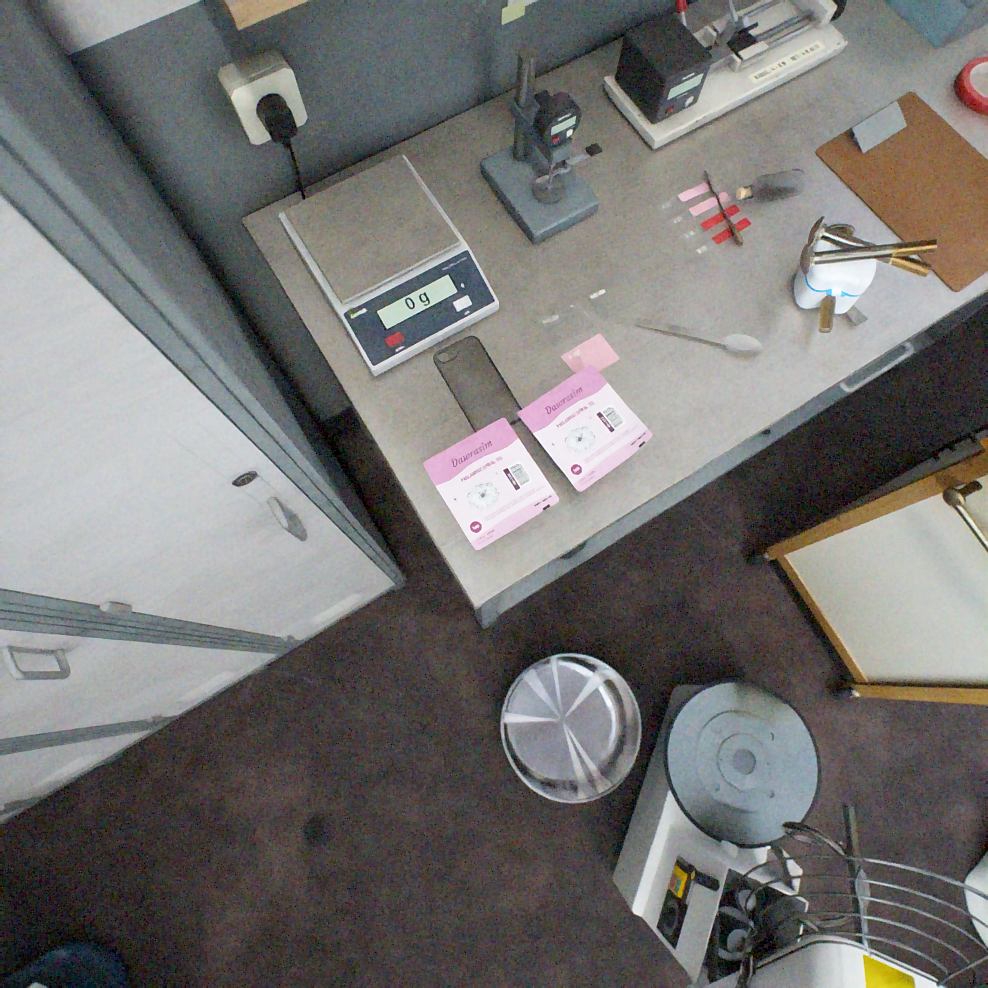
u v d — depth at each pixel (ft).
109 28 2.251
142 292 1.266
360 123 3.167
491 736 5.341
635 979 4.879
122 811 5.138
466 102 3.423
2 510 1.609
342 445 6.029
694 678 5.498
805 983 2.505
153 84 2.487
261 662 4.922
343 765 5.260
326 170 3.298
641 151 3.392
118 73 2.388
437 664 5.494
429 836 5.126
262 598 3.492
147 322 1.337
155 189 2.772
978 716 5.451
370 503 5.878
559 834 5.146
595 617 5.627
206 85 2.601
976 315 6.533
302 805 5.173
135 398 1.524
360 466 5.975
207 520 2.298
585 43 3.529
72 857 5.042
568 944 4.935
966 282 3.191
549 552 2.788
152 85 2.488
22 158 0.936
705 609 5.662
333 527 3.129
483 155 3.367
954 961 4.948
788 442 6.114
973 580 3.577
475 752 5.305
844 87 3.536
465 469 2.751
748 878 3.880
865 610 4.648
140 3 2.238
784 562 5.368
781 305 3.148
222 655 4.077
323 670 5.465
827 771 5.310
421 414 2.956
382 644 5.532
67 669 2.528
